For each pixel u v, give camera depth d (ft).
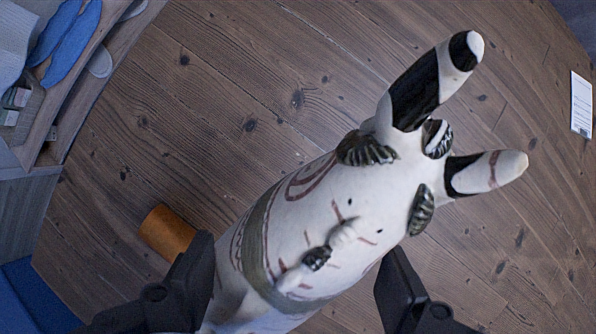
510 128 1.575
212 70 1.471
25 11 1.391
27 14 1.432
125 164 1.473
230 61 1.473
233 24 1.460
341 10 1.484
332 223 0.331
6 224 4.217
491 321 1.657
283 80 1.493
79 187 1.462
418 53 1.519
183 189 1.499
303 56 1.491
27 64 2.045
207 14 1.448
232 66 1.475
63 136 2.808
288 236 0.359
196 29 1.450
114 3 2.199
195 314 0.328
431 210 0.310
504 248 1.622
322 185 0.359
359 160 0.317
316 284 0.352
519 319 1.677
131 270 1.508
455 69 0.213
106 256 1.495
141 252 1.506
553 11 1.551
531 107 1.577
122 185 1.478
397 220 0.322
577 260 1.688
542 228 1.635
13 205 4.214
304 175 0.413
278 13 1.469
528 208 1.616
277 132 1.508
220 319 0.397
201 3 1.441
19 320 1.999
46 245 1.465
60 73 2.138
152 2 2.780
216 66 1.470
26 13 1.415
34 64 2.081
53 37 2.164
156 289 0.291
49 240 1.465
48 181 4.257
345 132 1.525
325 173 0.369
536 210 1.622
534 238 1.635
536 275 1.659
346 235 0.309
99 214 1.479
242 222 0.471
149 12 2.787
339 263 0.341
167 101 1.467
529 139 1.588
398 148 0.313
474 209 1.590
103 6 2.191
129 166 1.475
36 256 1.463
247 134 1.500
